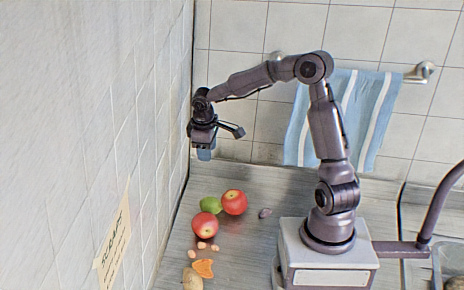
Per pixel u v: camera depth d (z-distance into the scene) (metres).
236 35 1.678
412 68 1.583
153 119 1.404
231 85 1.482
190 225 1.837
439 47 1.528
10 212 0.724
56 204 0.871
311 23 1.591
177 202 1.925
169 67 1.490
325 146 1.374
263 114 1.810
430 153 1.721
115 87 1.069
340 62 1.634
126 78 1.129
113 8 0.989
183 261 1.727
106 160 1.083
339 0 1.532
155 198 1.570
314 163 1.761
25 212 0.767
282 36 1.638
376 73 1.549
